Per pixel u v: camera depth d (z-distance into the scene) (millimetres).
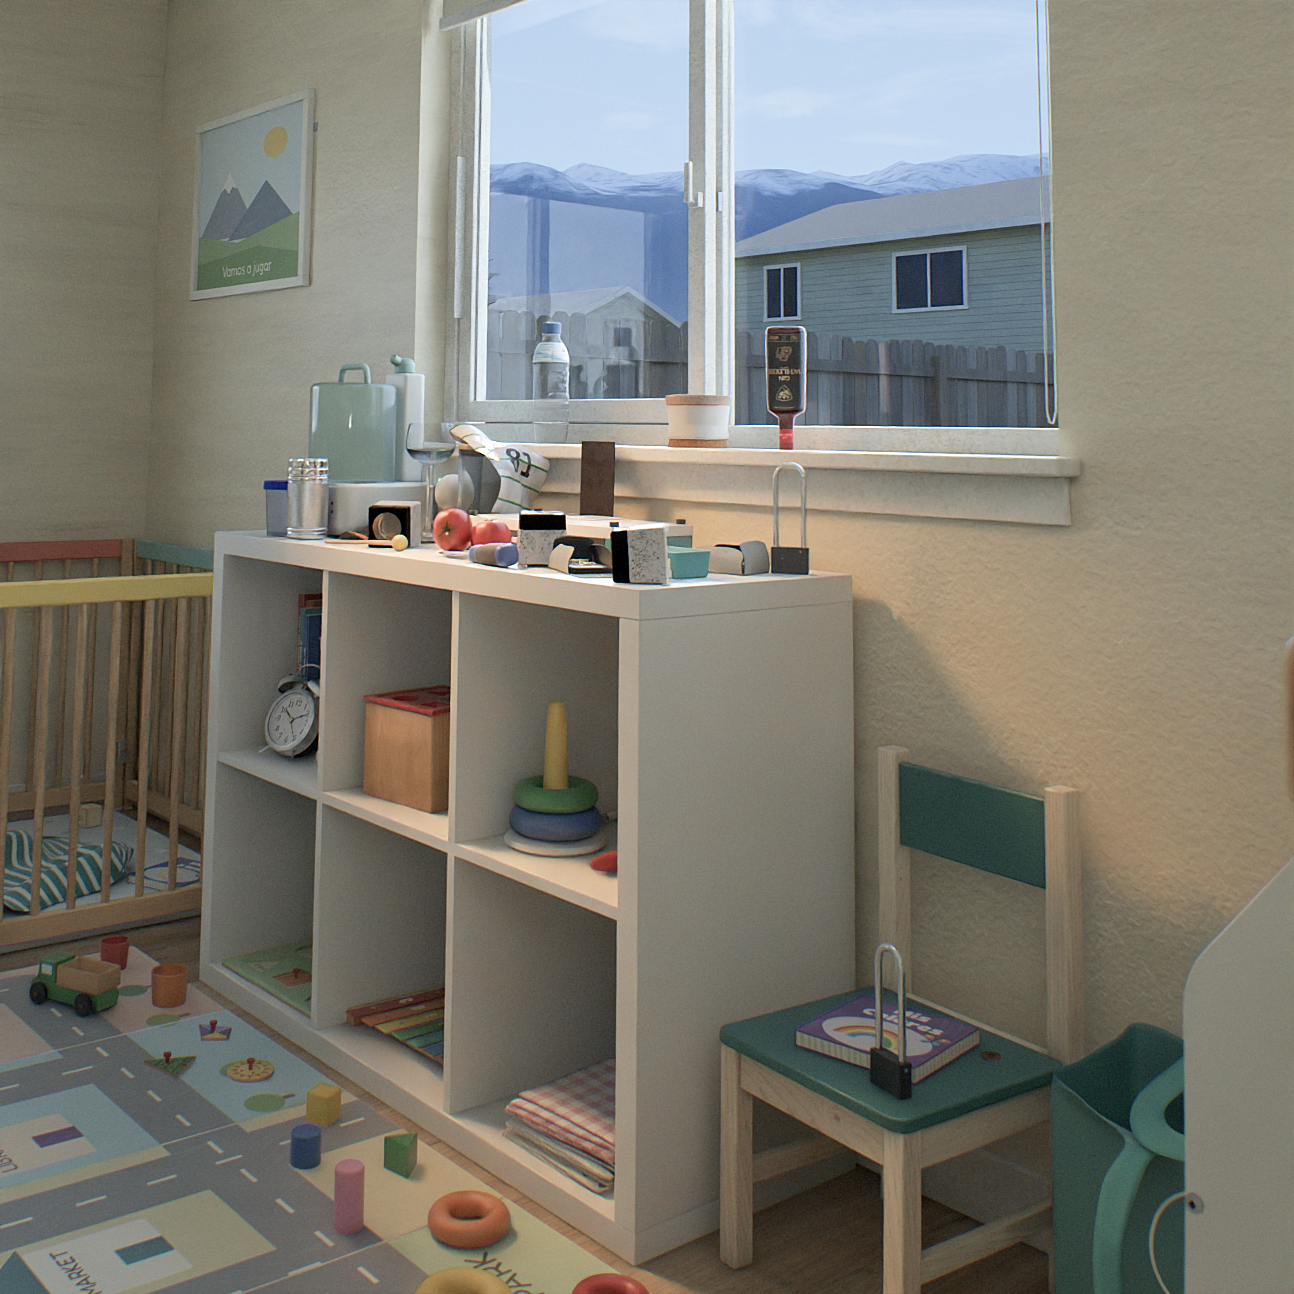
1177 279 1701
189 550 3511
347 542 2358
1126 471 1732
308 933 2649
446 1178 1862
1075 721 1757
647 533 1838
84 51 3827
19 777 3582
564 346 2583
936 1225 1778
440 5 3023
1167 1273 1388
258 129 3495
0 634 3581
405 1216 1768
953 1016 1765
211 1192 1815
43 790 2676
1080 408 1785
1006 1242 1571
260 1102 2066
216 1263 1656
